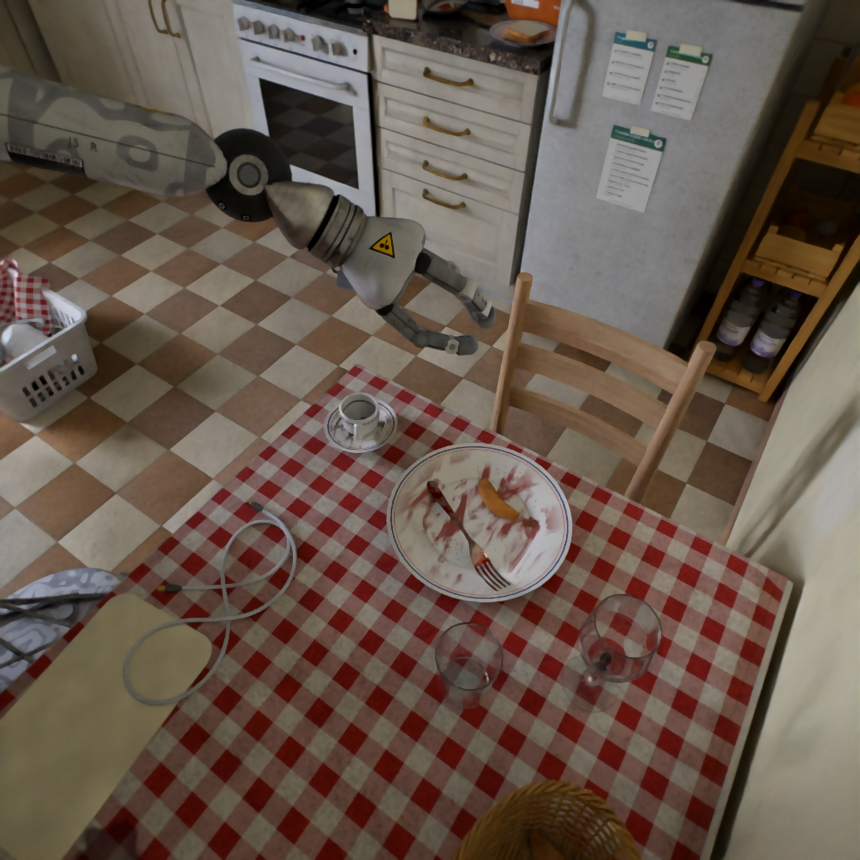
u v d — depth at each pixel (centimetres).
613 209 178.7
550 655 75.0
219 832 63.0
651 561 83.4
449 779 66.3
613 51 152.0
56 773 66.2
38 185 296.6
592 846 60.5
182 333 227.5
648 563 83.2
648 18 143.5
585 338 108.4
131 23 251.4
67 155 46.0
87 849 62.0
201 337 226.1
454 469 91.5
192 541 84.9
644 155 163.8
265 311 236.1
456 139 199.7
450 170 208.9
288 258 258.8
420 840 62.7
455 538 84.9
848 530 76.0
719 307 194.2
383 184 229.8
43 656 74.5
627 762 67.5
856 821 43.6
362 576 81.7
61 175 303.1
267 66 215.1
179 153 47.4
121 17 253.4
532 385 211.3
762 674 73.9
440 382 211.9
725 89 144.0
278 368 215.8
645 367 104.5
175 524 174.5
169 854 61.8
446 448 92.9
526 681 73.0
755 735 71.4
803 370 188.0
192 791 65.4
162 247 263.5
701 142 154.1
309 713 70.5
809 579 81.0
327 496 89.9
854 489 81.8
